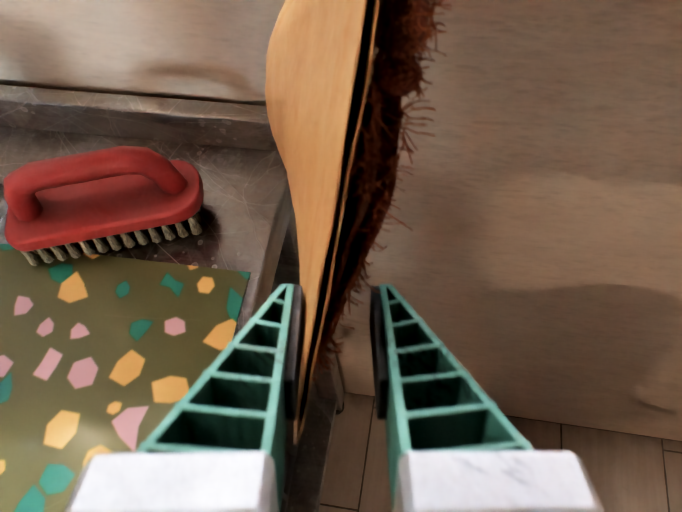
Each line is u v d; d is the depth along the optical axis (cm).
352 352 106.3
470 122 50.5
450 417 9.9
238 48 47.5
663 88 44.2
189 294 47.2
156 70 51.3
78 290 48.1
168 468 8.2
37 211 47.0
